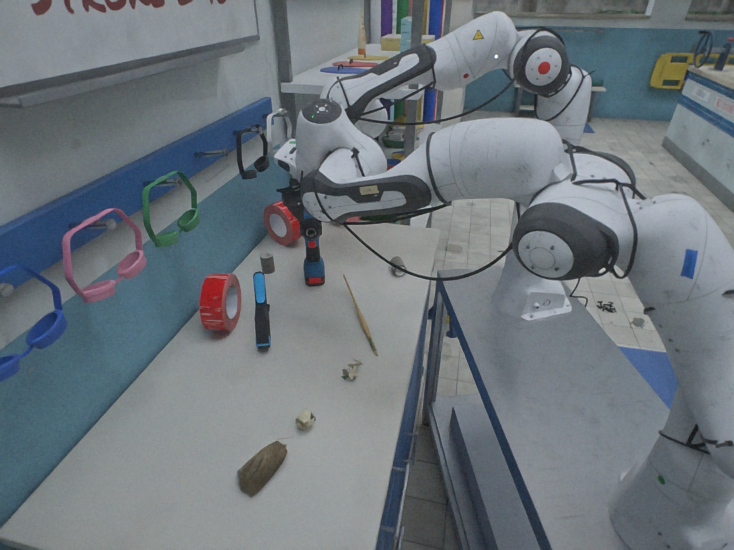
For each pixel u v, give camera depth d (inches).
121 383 34.22
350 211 28.29
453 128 24.20
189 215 36.01
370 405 33.26
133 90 31.60
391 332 40.27
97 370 31.67
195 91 38.54
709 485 23.97
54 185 26.49
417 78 36.23
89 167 28.76
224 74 42.59
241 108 46.05
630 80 231.02
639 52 223.68
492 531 48.78
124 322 33.68
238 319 41.63
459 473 58.72
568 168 22.04
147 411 32.63
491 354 43.71
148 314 36.25
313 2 61.95
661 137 211.31
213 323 37.72
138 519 26.10
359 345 38.78
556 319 48.40
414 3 46.61
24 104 21.43
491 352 43.94
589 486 32.29
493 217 137.01
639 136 212.48
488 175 22.48
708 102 165.36
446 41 36.14
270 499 27.15
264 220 53.65
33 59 23.67
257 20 46.20
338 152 29.95
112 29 28.40
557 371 41.87
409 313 42.62
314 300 44.24
